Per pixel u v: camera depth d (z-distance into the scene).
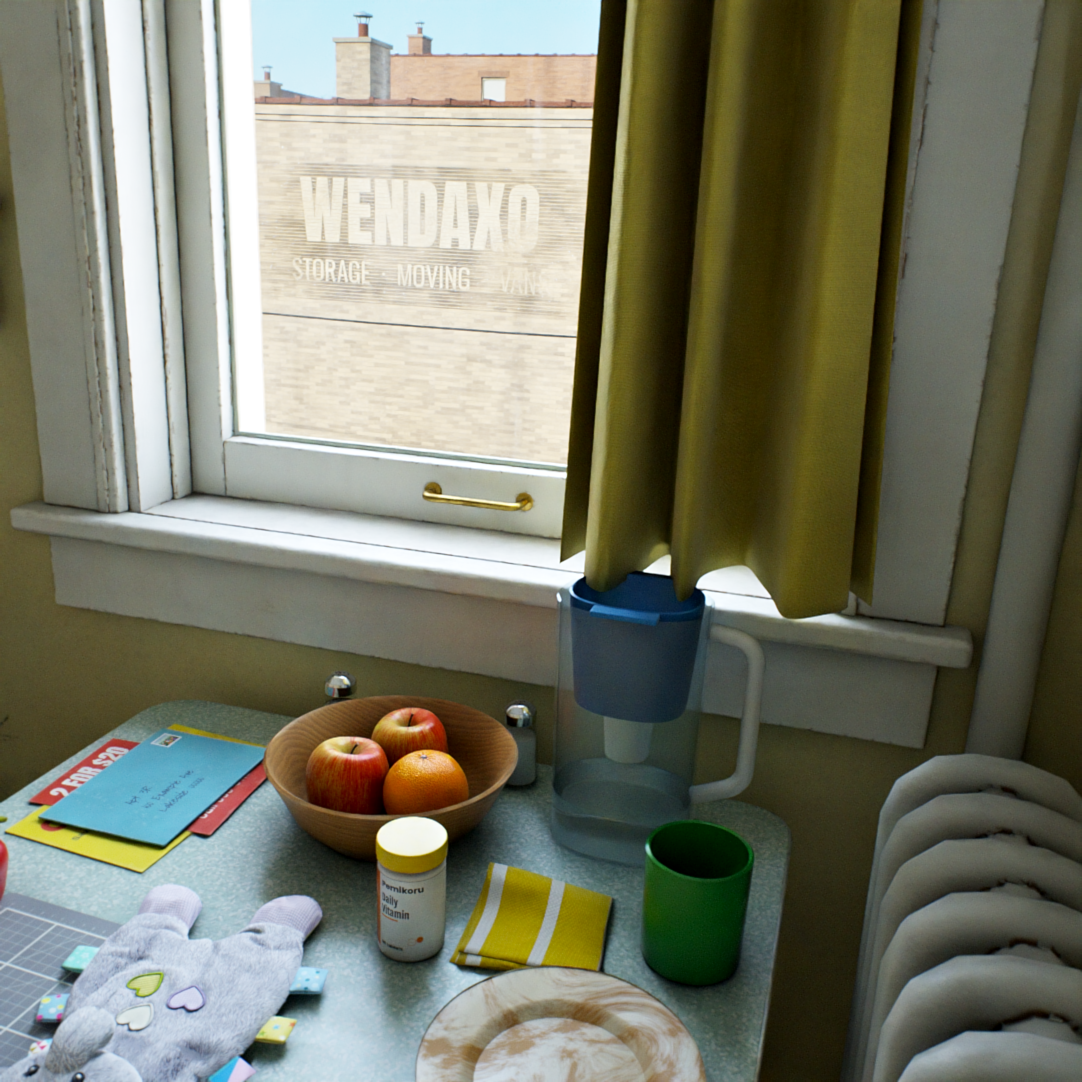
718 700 1.057
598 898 0.869
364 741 0.969
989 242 0.875
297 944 0.796
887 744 1.036
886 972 0.661
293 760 0.991
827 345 0.818
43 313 1.166
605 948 0.831
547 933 0.832
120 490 1.207
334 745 0.952
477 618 1.112
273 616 1.187
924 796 0.807
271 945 0.786
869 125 0.790
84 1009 0.631
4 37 1.090
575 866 0.934
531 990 0.761
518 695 1.143
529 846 0.961
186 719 1.169
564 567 1.093
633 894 0.899
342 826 0.871
